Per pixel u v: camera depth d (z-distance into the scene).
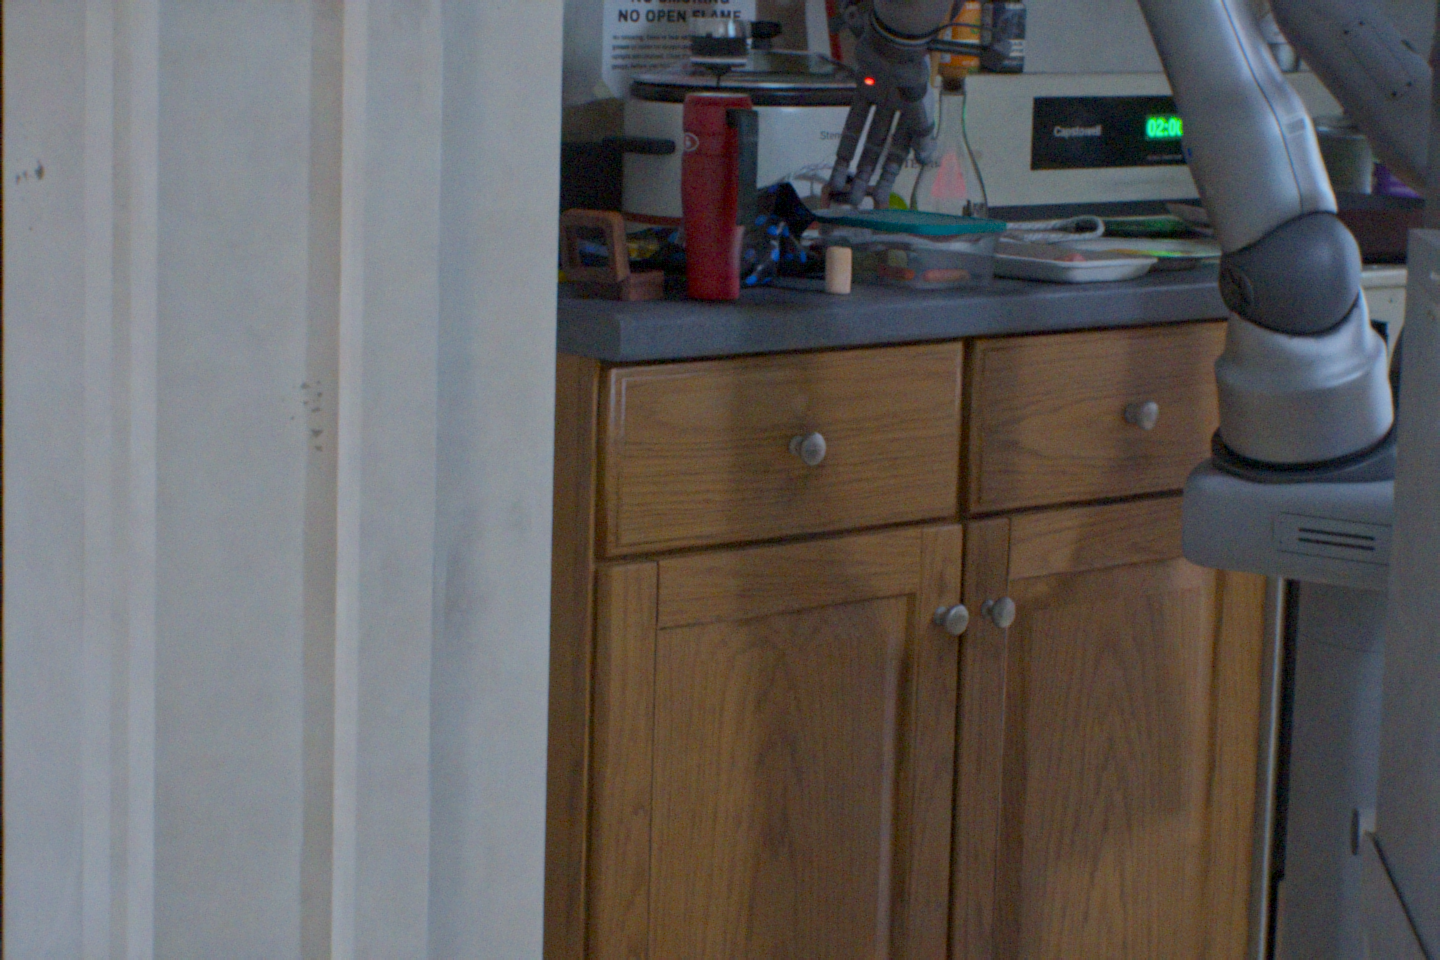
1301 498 2.927
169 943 1.260
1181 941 3.723
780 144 3.655
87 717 1.259
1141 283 3.539
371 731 1.291
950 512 3.419
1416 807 1.876
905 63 3.238
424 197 1.276
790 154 3.660
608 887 3.188
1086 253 3.631
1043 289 3.448
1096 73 4.291
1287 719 3.783
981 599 3.457
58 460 1.267
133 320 1.228
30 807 1.299
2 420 1.291
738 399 3.216
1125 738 3.624
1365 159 4.264
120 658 1.251
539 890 1.369
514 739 1.351
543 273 1.332
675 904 3.248
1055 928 3.591
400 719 1.299
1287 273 2.888
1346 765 3.102
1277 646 3.769
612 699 3.163
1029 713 3.525
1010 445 3.456
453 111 1.295
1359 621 3.081
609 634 3.152
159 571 1.237
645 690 3.187
